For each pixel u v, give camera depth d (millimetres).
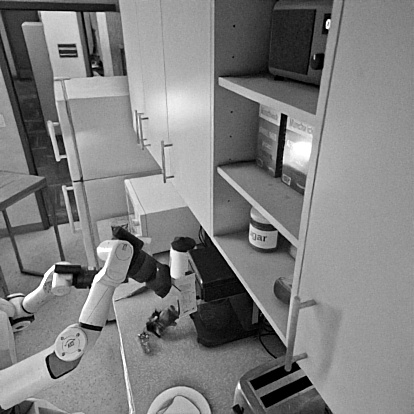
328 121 512
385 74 413
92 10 3209
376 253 471
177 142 1274
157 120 1506
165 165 1512
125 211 2376
